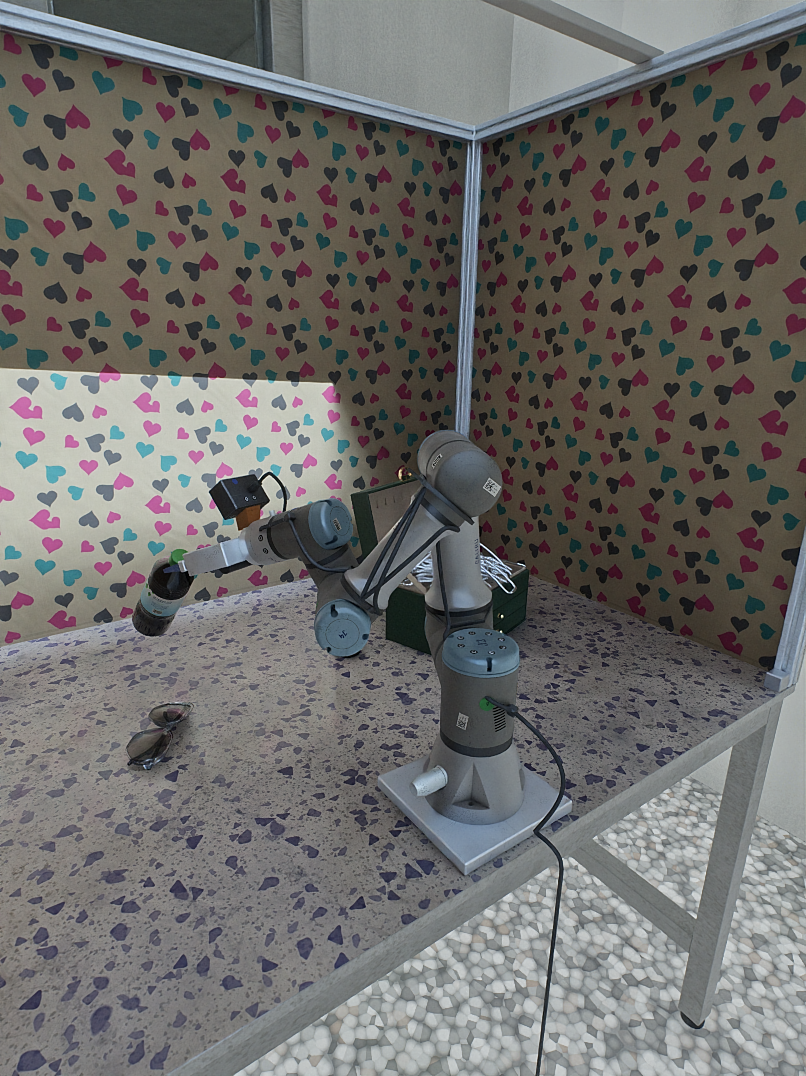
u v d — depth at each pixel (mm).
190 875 687
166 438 1254
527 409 1492
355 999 1386
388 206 1399
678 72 1070
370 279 1421
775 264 1009
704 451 1157
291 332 1346
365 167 1345
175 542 1320
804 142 948
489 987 1416
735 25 1616
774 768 1876
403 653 1176
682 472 1199
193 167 1155
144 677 1082
